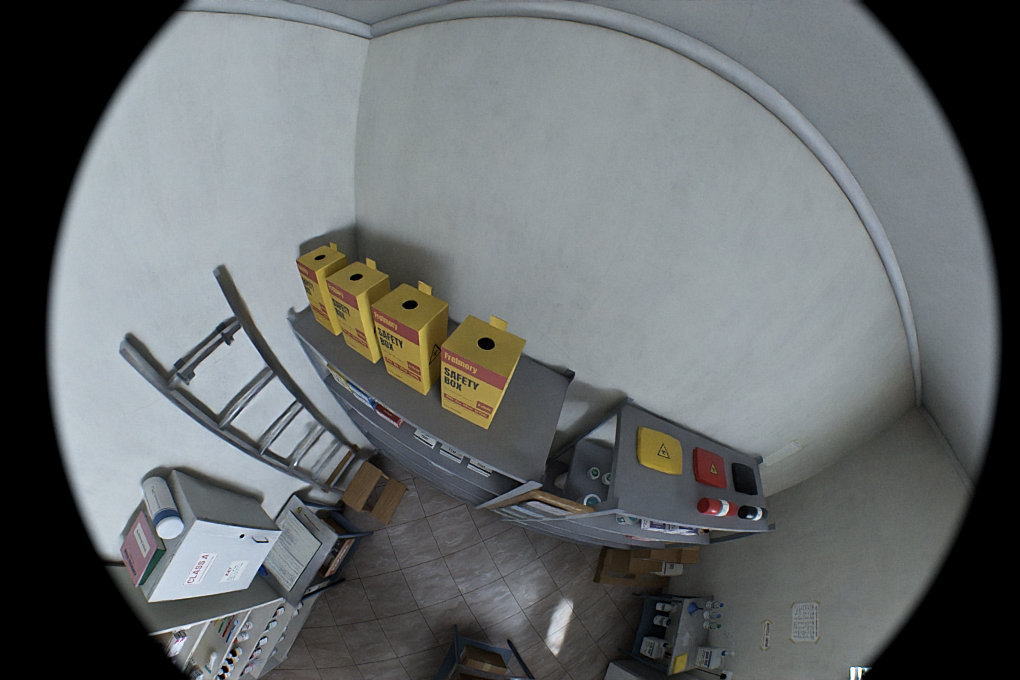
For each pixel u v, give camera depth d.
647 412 0.871
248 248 0.361
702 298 0.526
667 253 0.500
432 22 0.217
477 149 0.487
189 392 0.222
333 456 1.057
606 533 1.066
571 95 0.338
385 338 0.525
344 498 1.132
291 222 0.481
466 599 1.102
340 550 0.860
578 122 0.379
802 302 0.369
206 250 0.218
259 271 0.434
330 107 0.346
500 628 0.944
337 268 0.560
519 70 0.318
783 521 0.727
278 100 0.183
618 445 0.705
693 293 0.530
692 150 0.324
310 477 0.932
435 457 0.854
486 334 0.509
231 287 0.343
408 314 0.481
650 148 0.362
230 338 0.377
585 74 0.292
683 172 0.365
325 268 0.514
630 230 0.504
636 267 0.556
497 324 0.527
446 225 0.666
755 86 0.133
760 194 0.300
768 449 0.736
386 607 0.829
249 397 0.455
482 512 1.748
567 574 1.435
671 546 0.967
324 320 0.640
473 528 1.614
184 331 0.198
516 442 0.625
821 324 0.355
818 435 0.538
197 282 0.217
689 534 0.760
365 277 0.526
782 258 0.350
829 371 0.394
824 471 0.606
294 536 0.584
